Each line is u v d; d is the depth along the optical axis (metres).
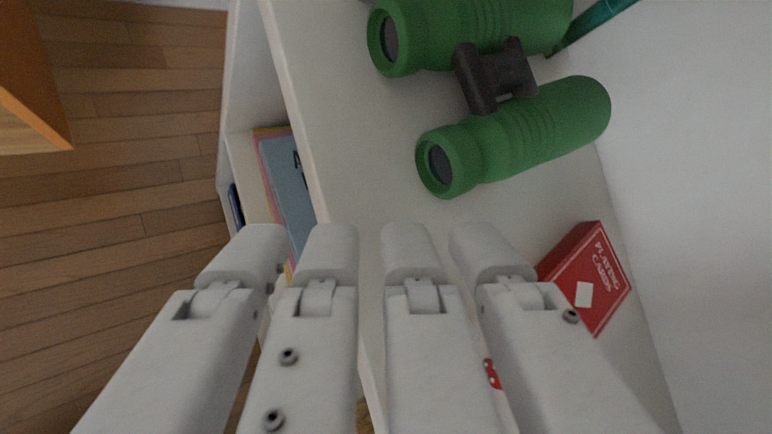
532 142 0.204
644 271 0.310
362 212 0.197
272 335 0.054
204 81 0.877
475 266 0.076
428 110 0.231
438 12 0.189
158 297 0.767
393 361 0.051
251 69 0.337
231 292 0.064
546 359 0.051
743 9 0.229
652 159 0.285
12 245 0.676
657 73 0.270
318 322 0.056
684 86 0.259
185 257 0.802
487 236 0.088
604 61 0.299
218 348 0.052
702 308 0.281
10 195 0.685
